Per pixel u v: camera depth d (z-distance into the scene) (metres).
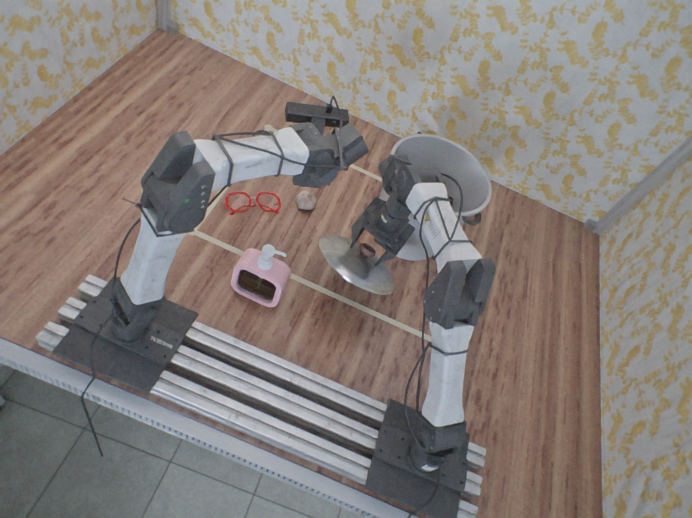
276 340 1.156
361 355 1.199
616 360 1.344
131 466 1.653
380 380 1.177
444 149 1.375
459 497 1.031
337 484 1.023
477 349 1.308
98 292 1.054
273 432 0.999
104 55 1.437
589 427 1.276
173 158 0.731
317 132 0.869
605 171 1.573
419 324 1.299
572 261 1.609
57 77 1.289
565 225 1.700
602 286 1.566
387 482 1.005
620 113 1.430
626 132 1.465
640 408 1.184
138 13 1.509
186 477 1.681
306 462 1.026
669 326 1.210
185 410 1.014
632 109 1.412
